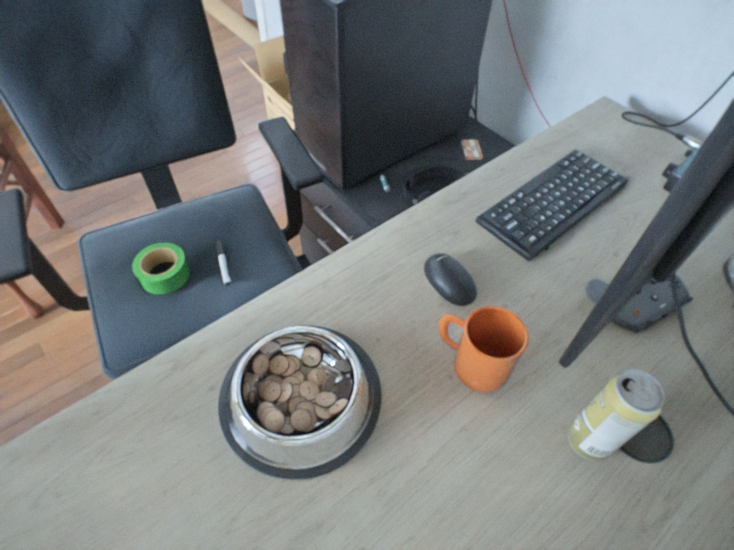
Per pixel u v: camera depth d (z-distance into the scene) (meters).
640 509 0.600
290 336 0.691
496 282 0.807
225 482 0.610
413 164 1.350
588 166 0.952
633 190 0.948
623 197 0.935
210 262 1.190
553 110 1.389
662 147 1.030
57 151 1.071
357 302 0.777
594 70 1.237
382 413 0.668
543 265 0.830
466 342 0.632
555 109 1.382
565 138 1.043
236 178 2.042
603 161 0.999
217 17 2.879
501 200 0.900
